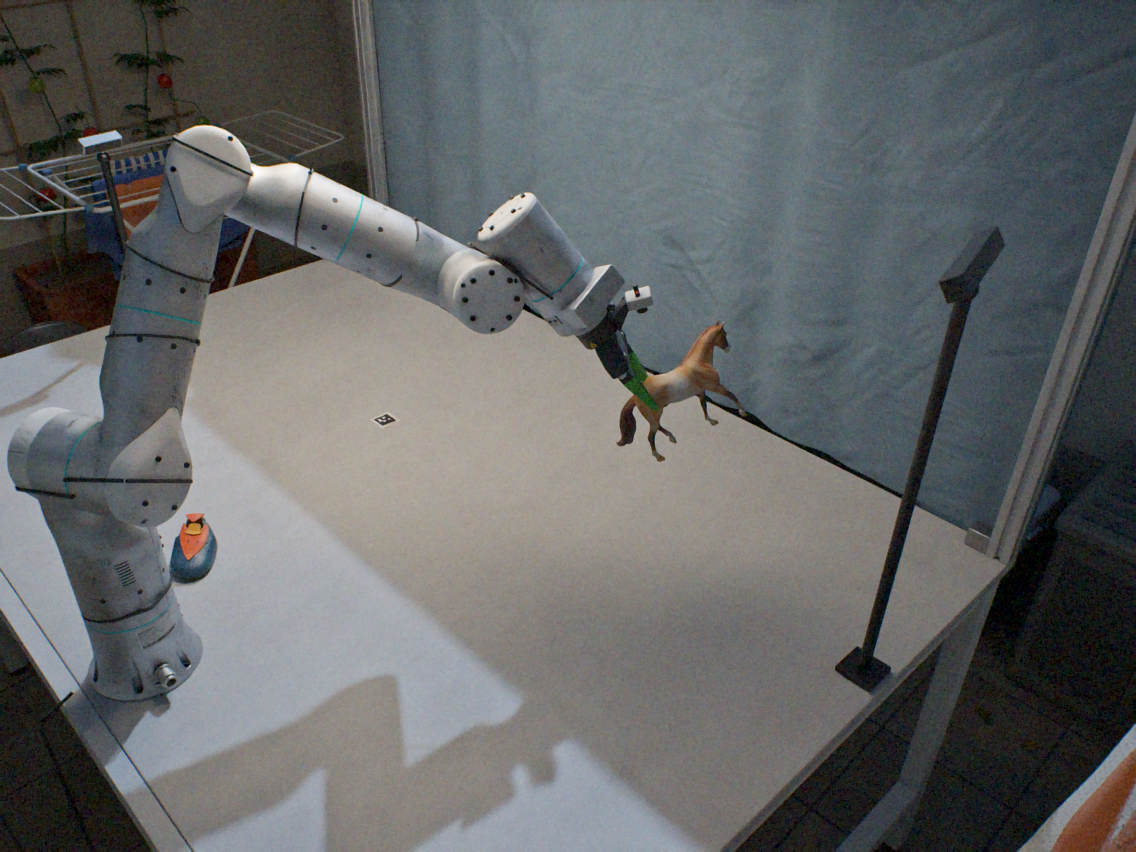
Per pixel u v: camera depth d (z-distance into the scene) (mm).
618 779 1277
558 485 1821
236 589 1571
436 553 1653
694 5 1750
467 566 1626
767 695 1401
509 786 1266
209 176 1170
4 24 3377
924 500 1786
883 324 1712
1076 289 1390
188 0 3899
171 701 1376
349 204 1309
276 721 1349
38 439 1192
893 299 1679
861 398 1805
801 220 1745
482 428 1982
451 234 2565
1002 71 1401
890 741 2368
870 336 1742
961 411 1660
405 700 1383
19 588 1565
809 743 1330
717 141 1828
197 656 1436
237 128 4267
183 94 4036
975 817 2193
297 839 1197
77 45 3673
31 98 3633
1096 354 2566
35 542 1661
